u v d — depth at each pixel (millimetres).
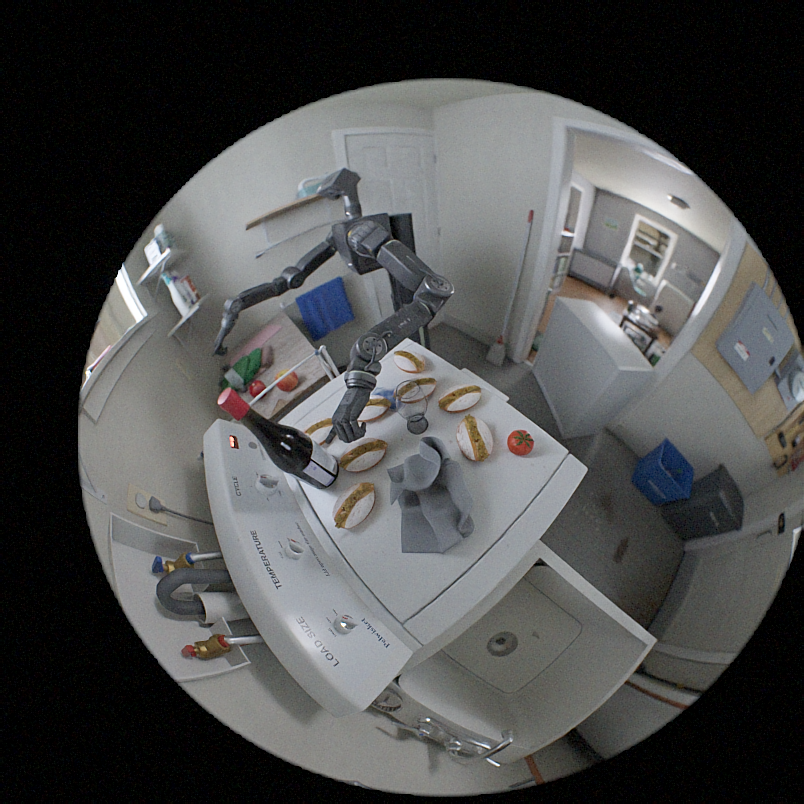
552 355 1456
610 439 1462
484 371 1826
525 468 434
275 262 744
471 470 436
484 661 472
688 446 918
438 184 887
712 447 725
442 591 327
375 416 484
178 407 346
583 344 1067
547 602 568
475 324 1940
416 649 266
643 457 1277
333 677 138
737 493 498
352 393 378
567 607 519
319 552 344
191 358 497
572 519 1196
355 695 126
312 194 467
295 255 804
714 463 736
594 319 1029
